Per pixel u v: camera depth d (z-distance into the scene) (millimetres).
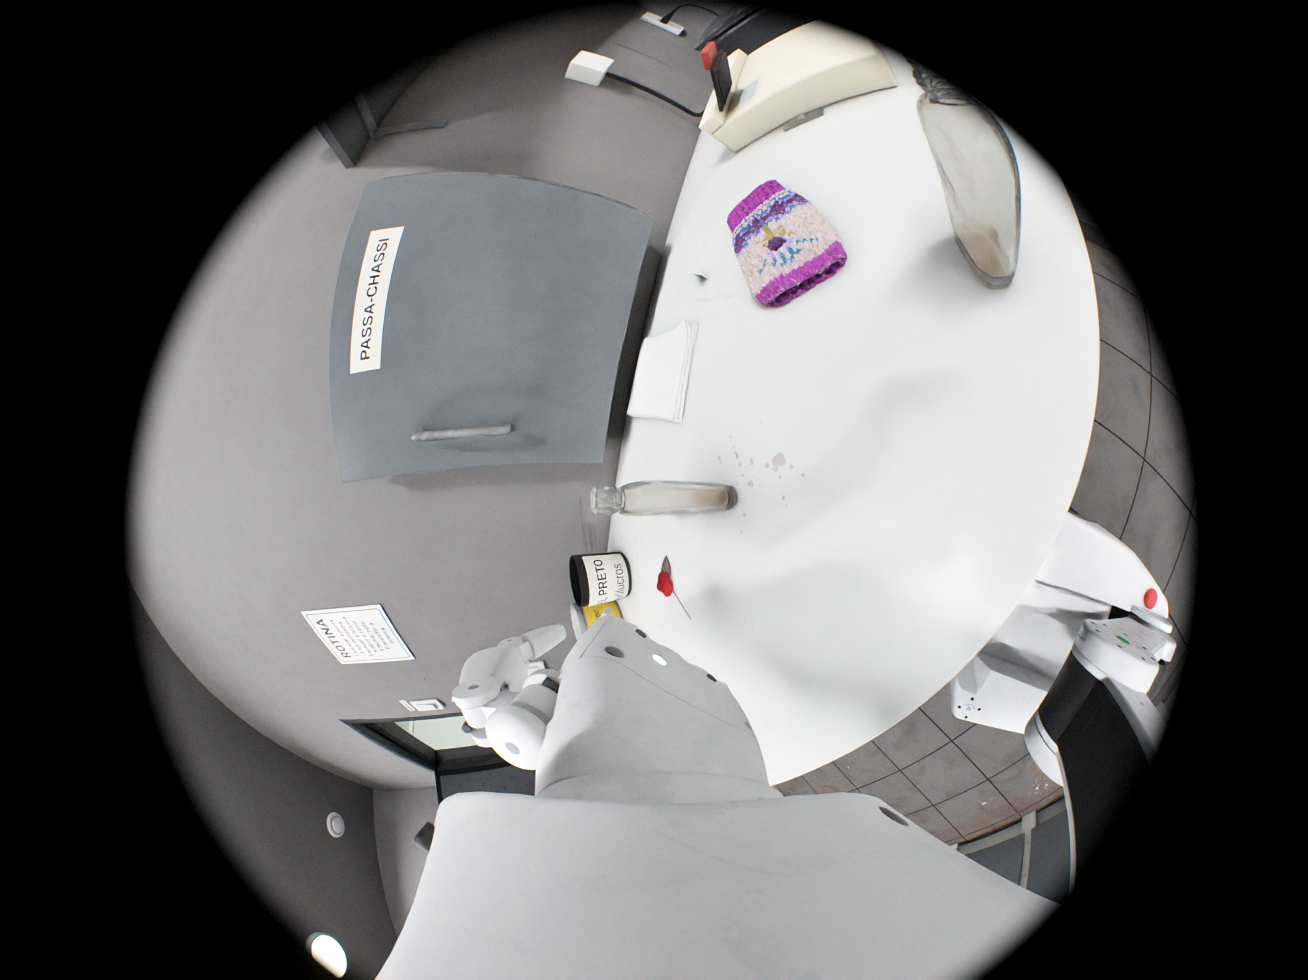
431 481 303
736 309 183
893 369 91
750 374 192
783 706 191
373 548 272
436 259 98
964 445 65
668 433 317
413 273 92
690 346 248
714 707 70
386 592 317
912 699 92
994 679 173
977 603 64
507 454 302
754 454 207
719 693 86
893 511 113
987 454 54
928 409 80
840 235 70
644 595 424
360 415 145
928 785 337
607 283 228
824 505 157
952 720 364
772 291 131
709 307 212
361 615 286
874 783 559
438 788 620
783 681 194
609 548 553
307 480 138
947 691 417
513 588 498
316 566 188
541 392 282
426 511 318
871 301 82
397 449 201
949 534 81
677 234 218
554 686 57
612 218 161
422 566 352
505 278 164
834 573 154
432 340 161
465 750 925
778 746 191
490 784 799
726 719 65
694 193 156
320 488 162
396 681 399
